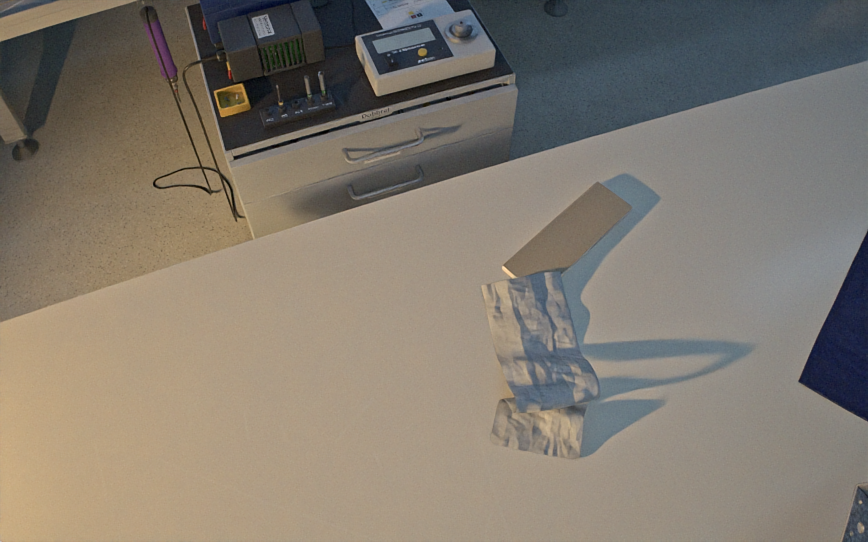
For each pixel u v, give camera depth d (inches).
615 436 33.41
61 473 31.73
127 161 77.73
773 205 40.46
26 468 31.76
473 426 33.53
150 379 34.25
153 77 84.36
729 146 42.62
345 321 36.11
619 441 33.29
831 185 41.38
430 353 35.34
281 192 53.70
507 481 32.25
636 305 36.94
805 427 33.73
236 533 30.74
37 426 32.81
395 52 51.45
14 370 34.22
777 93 45.12
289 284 37.09
